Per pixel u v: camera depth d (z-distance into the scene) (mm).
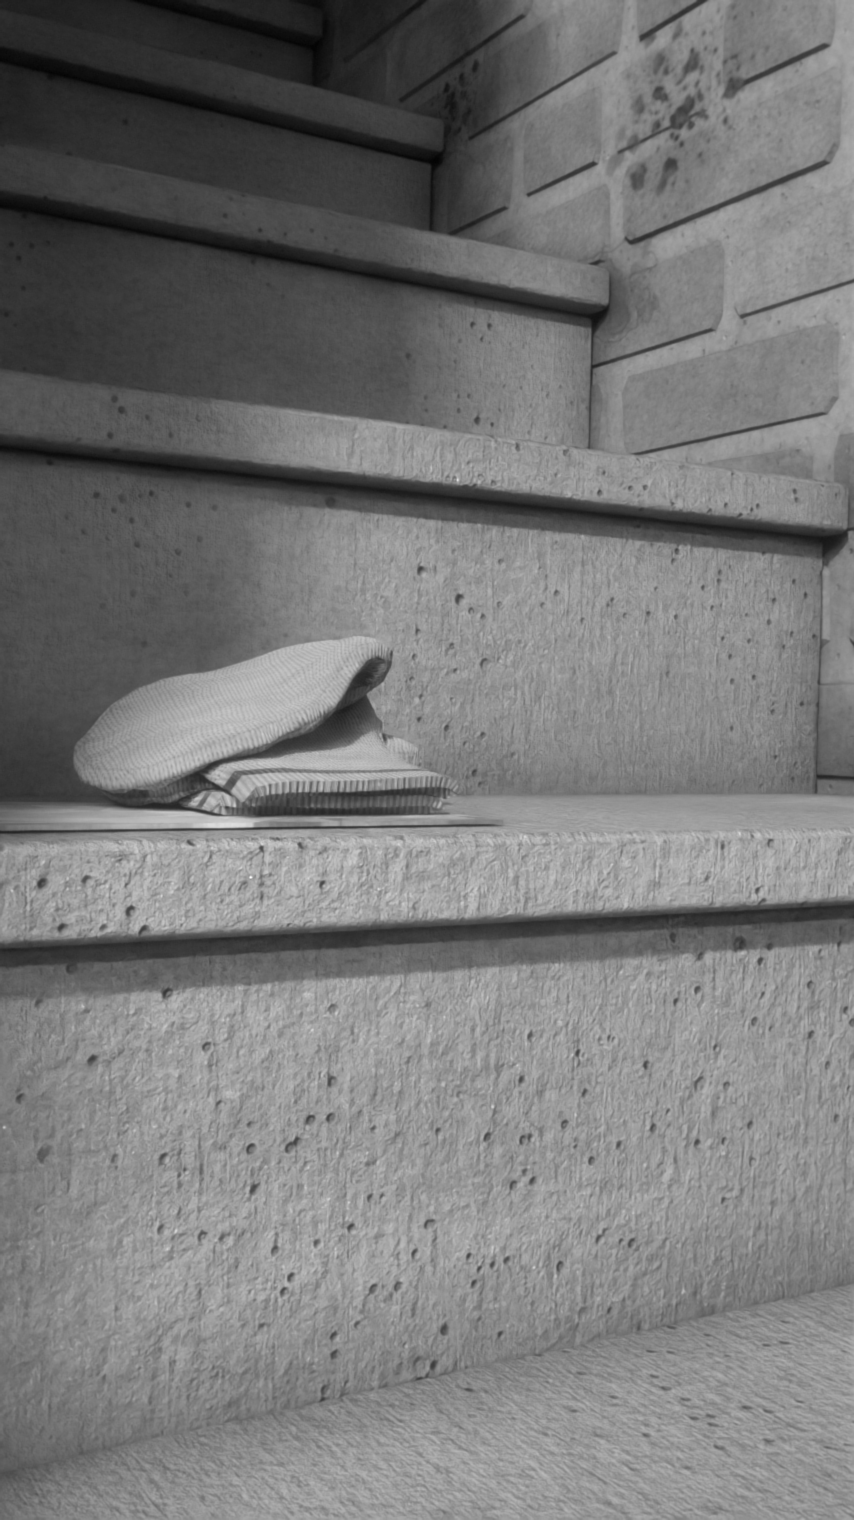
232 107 1238
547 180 1198
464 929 531
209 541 737
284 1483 450
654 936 573
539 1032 548
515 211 1242
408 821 537
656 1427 491
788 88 976
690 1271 586
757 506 881
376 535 782
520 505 828
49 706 700
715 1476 460
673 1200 581
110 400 690
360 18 1466
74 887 441
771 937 602
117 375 960
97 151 1194
